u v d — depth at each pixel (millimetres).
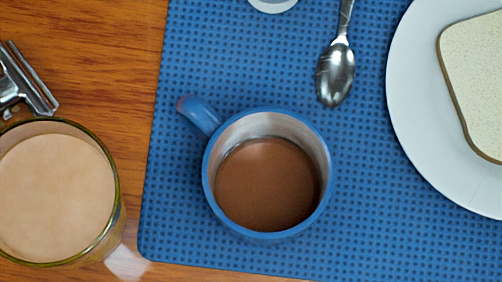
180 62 902
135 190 890
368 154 892
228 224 788
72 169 776
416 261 880
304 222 788
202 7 908
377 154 892
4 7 911
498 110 876
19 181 775
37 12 910
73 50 906
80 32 908
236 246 881
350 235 883
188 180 888
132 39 908
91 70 904
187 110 815
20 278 880
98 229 771
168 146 892
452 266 879
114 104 900
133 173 892
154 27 909
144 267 881
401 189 888
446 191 871
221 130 797
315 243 882
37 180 775
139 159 894
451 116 890
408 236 883
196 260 879
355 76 901
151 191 887
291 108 897
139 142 896
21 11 911
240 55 903
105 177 776
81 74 903
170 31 906
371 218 885
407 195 887
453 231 883
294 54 903
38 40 907
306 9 909
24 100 897
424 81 891
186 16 907
